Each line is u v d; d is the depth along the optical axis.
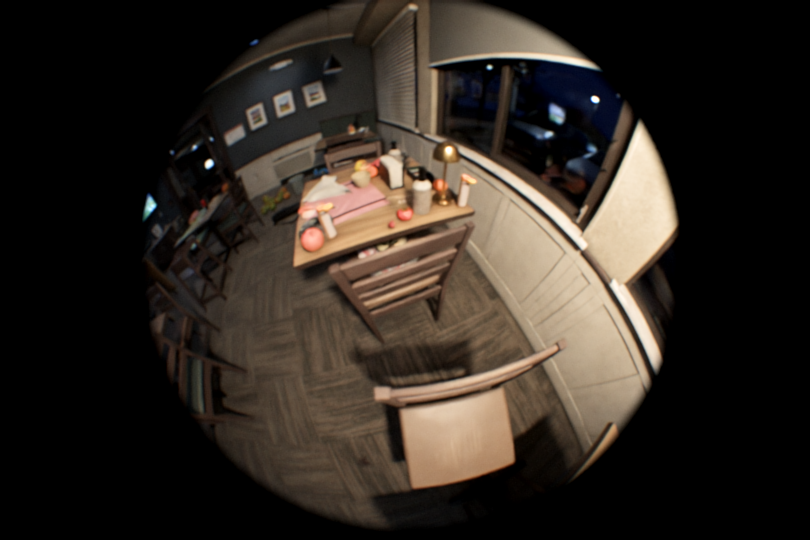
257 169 2.306
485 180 1.048
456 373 0.963
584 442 0.361
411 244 0.463
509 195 0.896
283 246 1.685
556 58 0.192
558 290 0.737
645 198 0.193
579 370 0.590
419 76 1.052
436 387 0.257
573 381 0.623
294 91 1.606
